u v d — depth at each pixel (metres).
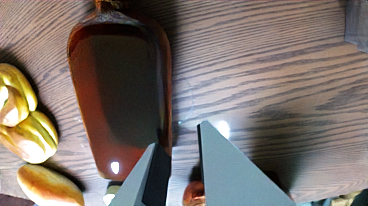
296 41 0.143
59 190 0.268
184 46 0.160
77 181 0.302
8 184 0.389
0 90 0.169
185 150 0.224
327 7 0.124
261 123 0.190
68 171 0.290
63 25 0.162
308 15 0.131
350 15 0.117
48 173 0.279
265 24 0.141
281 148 0.204
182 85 0.180
